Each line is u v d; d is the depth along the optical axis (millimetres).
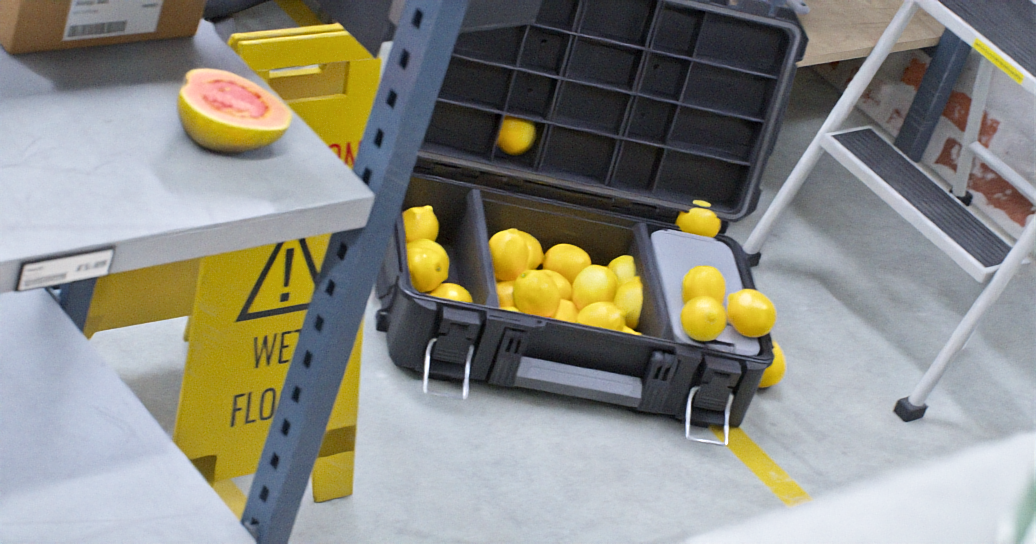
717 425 3643
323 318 2241
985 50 3763
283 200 2110
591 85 3707
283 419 2307
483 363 3509
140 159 2095
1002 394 3939
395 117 2127
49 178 2034
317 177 2153
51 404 2422
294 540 3172
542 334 3524
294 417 2294
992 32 3792
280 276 3065
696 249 3764
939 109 4364
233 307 3037
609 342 3545
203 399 3058
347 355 2266
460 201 3730
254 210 2086
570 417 3552
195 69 2231
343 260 2245
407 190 3709
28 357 2467
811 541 640
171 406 3307
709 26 3748
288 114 2140
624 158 3798
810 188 4269
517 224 3761
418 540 3244
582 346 3543
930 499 670
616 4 3711
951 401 3879
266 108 2138
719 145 3818
